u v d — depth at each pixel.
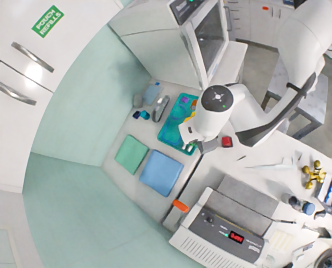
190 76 0.685
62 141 0.623
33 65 0.205
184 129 0.402
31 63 0.198
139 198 0.725
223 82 0.741
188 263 0.384
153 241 0.460
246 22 1.303
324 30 0.077
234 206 0.480
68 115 0.607
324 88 0.411
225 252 0.347
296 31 0.125
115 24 0.503
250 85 1.515
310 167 0.395
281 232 0.360
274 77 0.589
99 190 0.634
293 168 0.439
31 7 0.115
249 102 0.278
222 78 0.752
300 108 0.481
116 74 0.754
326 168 0.339
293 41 0.140
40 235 0.187
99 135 0.833
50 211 0.293
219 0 0.478
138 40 0.576
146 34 0.506
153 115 0.850
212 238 0.389
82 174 0.671
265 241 0.327
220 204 0.509
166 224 0.612
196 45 0.485
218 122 0.281
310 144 0.970
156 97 0.910
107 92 0.759
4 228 0.104
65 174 0.553
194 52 0.497
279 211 0.409
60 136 0.604
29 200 0.256
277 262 0.295
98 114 0.769
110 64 0.690
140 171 0.781
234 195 0.497
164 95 0.891
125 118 0.967
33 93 0.234
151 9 0.351
